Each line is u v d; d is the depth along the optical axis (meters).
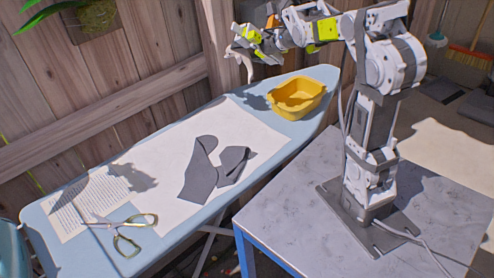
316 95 1.097
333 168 0.897
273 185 0.870
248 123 1.112
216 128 1.106
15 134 0.971
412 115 2.393
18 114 0.952
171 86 1.216
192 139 1.075
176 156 1.024
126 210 0.892
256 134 1.070
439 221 0.760
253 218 0.802
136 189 0.940
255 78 1.566
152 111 1.257
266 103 1.185
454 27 2.436
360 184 0.695
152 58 1.158
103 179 0.977
